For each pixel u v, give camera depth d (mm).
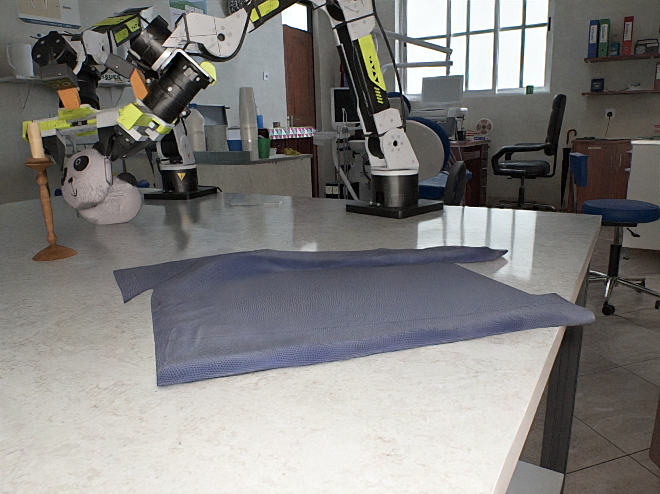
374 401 296
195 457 249
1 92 2854
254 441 261
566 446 924
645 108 4551
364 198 4186
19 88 2937
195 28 704
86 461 247
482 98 5335
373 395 303
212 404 298
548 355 352
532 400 303
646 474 1240
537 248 642
